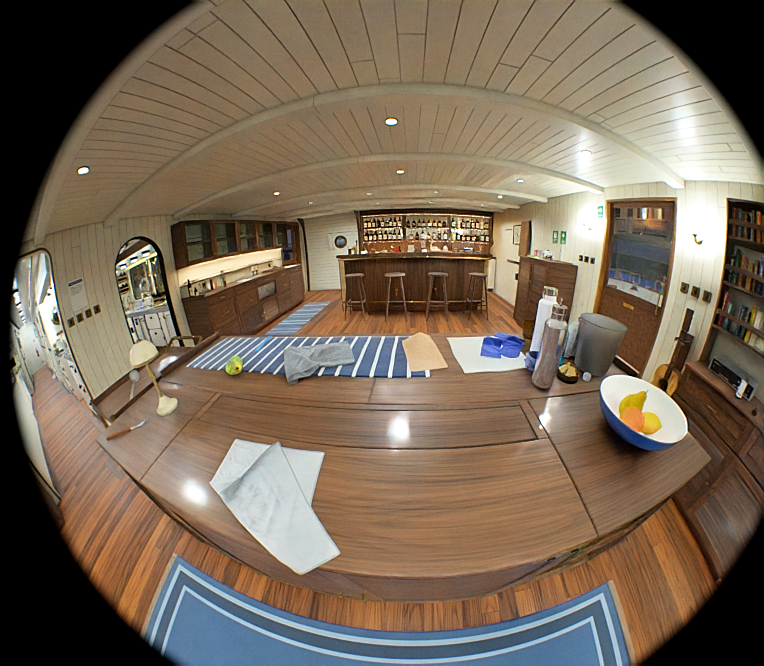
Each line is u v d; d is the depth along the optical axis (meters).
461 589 0.359
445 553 0.258
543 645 0.269
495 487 0.364
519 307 3.412
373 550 0.265
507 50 0.374
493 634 0.393
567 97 0.556
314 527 0.290
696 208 0.627
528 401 0.592
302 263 6.142
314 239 5.967
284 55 0.360
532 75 0.487
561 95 0.558
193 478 0.315
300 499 0.337
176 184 1.099
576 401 0.562
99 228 0.736
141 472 0.263
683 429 0.266
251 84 0.461
